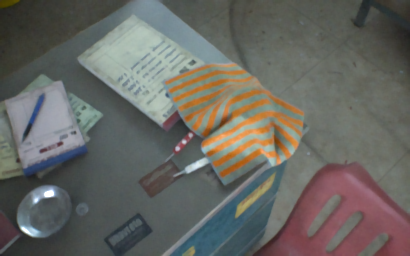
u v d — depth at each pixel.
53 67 1.139
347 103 2.102
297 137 1.003
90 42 1.182
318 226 1.789
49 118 1.034
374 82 2.165
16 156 0.998
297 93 2.135
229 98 0.957
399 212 0.958
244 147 0.985
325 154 1.960
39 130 1.017
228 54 2.268
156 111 1.032
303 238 1.235
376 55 2.255
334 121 2.050
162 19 1.224
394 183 1.884
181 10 2.437
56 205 0.934
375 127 2.031
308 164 1.935
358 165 1.001
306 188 1.127
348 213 1.058
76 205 0.941
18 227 0.917
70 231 0.911
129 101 1.070
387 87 2.149
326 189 1.065
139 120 1.051
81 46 1.175
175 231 0.909
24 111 1.045
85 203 0.943
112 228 0.913
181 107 1.034
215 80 1.076
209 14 2.419
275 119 0.979
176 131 1.034
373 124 2.039
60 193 0.935
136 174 0.977
